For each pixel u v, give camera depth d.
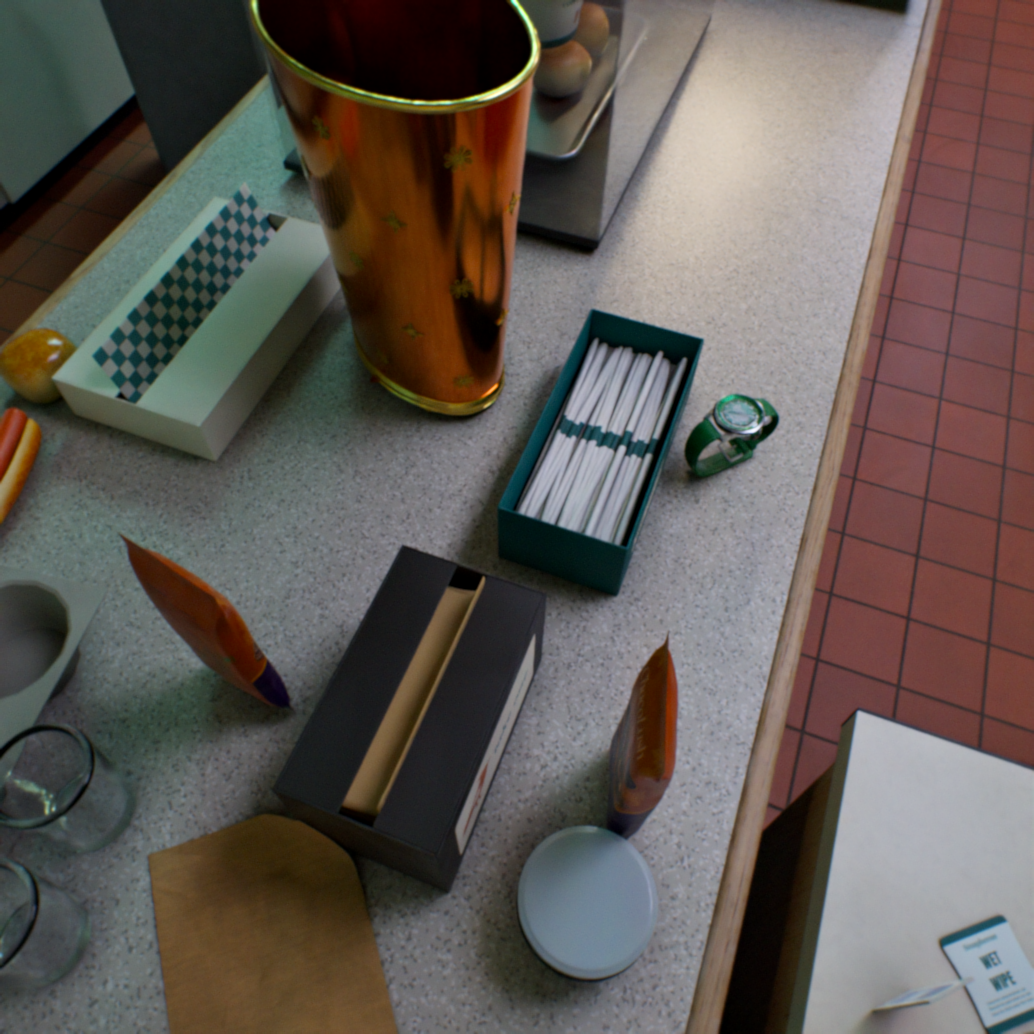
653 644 0.674
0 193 2.182
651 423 0.737
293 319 0.821
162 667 0.661
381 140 0.542
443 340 0.699
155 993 0.541
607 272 0.907
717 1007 0.539
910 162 2.488
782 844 0.747
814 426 0.795
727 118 1.061
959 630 1.674
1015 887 0.578
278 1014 0.534
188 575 0.502
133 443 0.780
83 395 0.760
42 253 2.253
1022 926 0.565
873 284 0.900
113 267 0.907
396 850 0.512
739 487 0.757
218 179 0.989
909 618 1.687
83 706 0.644
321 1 0.646
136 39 1.922
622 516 0.684
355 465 0.767
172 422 0.739
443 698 0.534
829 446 0.782
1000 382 2.026
